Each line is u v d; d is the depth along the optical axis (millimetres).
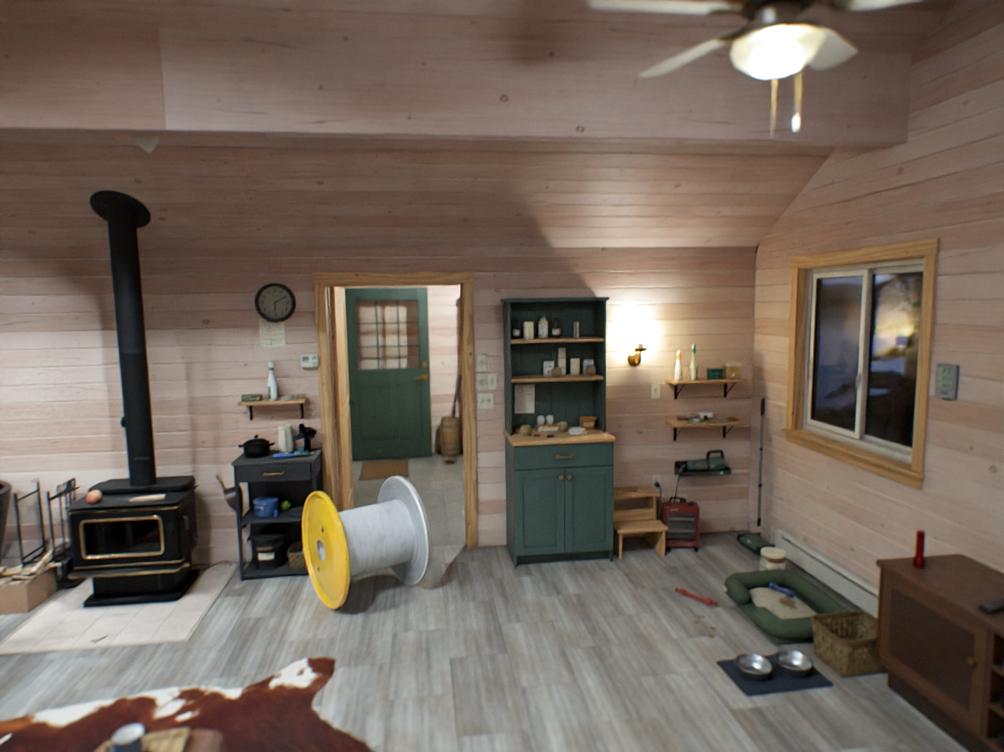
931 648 2664
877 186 3514
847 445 3888
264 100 2884
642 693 2963
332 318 4595
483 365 4617
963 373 2995
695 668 3157
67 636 3553
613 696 2944
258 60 2862
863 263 3714
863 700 2886
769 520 4713
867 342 3778
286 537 4410
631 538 4904
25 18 2711
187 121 2853
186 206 3884
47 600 4009
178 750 2031
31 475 4316
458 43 2962
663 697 2930
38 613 3828
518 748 2610
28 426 4278
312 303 4421
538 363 4659
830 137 3241
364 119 2947
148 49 2800
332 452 4555
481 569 4375
